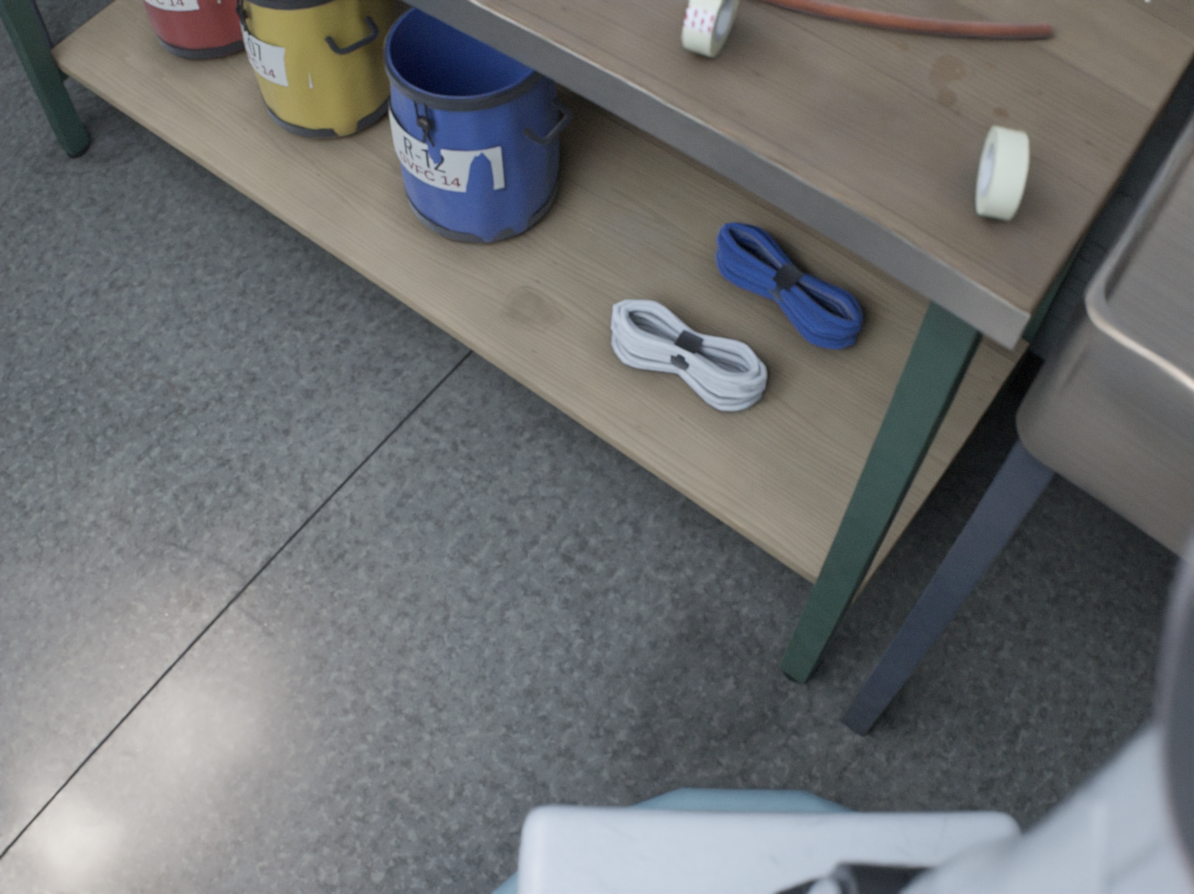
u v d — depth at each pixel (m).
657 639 1.524
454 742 1.459
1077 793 1.423
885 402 1.457
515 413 1.678
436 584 1.558
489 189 1.453
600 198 1.604
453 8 0.845
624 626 1.533
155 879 1.368
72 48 1.768
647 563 1.574
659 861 0.658
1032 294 0.701
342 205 1.600
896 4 0.823
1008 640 1.522
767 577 1.565
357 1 1.471
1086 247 1.409
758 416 1.447
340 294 1.774
